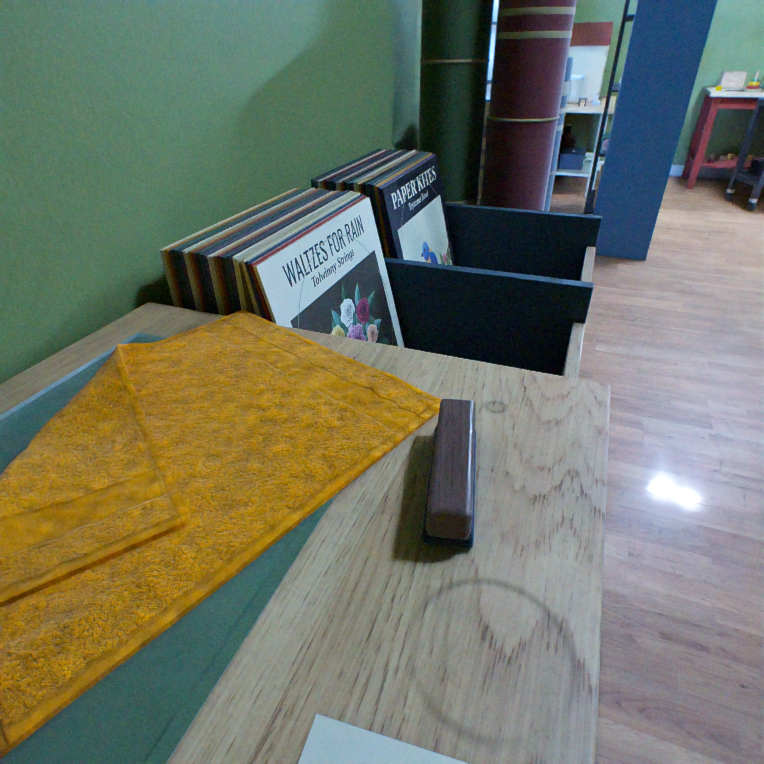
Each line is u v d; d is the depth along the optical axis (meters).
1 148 0.449
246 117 0.744
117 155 0.558
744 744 0.958
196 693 0.240
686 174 4.802
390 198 0.865
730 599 1.205
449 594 0.283
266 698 0.240
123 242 0.586
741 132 4.574
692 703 1.018
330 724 0.229
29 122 0.466
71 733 0.227
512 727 0.228
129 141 0.568
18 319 0.491
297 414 0.413
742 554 1.309
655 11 2.462
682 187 4.521
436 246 1.072
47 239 0.503
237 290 0.578
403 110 1.306
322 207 0.719
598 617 0.271
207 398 0.434
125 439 0.379
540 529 0.320
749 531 1.370
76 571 0.290
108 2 0.515
